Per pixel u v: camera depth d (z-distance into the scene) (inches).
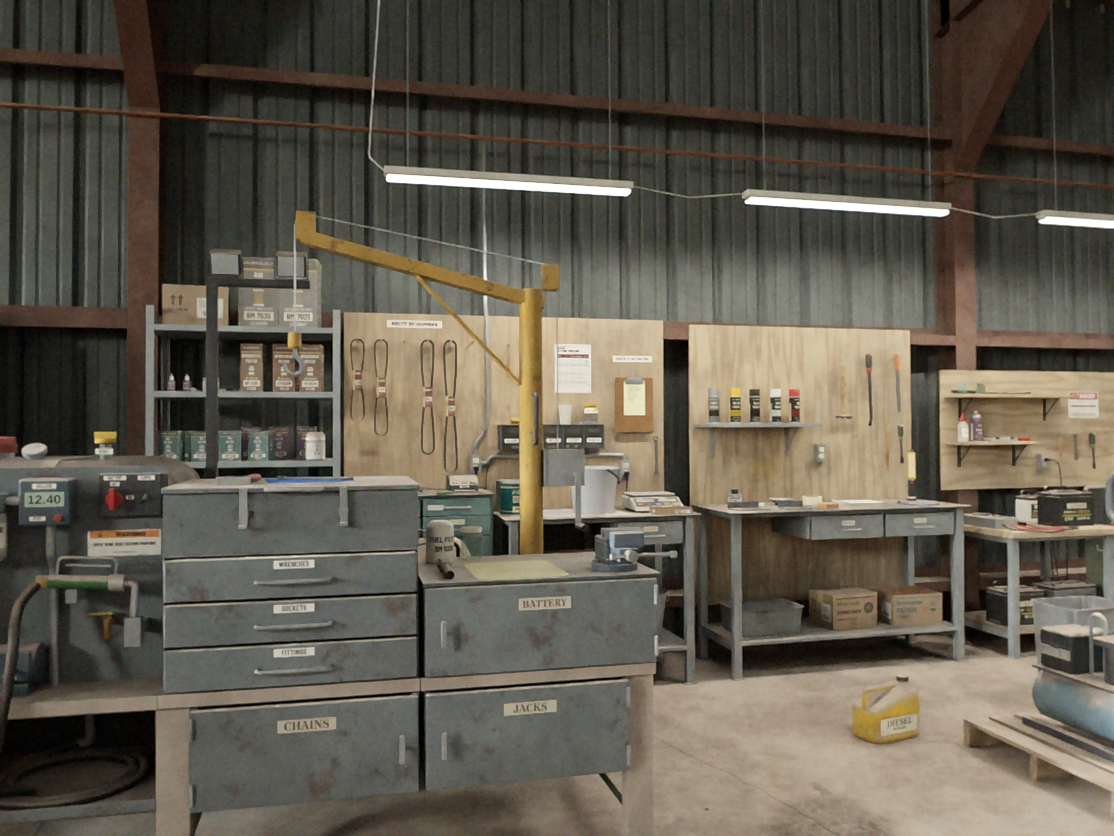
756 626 194.44
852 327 230.05
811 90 228.71
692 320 219.66
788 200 183.84
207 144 193.68
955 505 202.37
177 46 192.14
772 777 135.49
